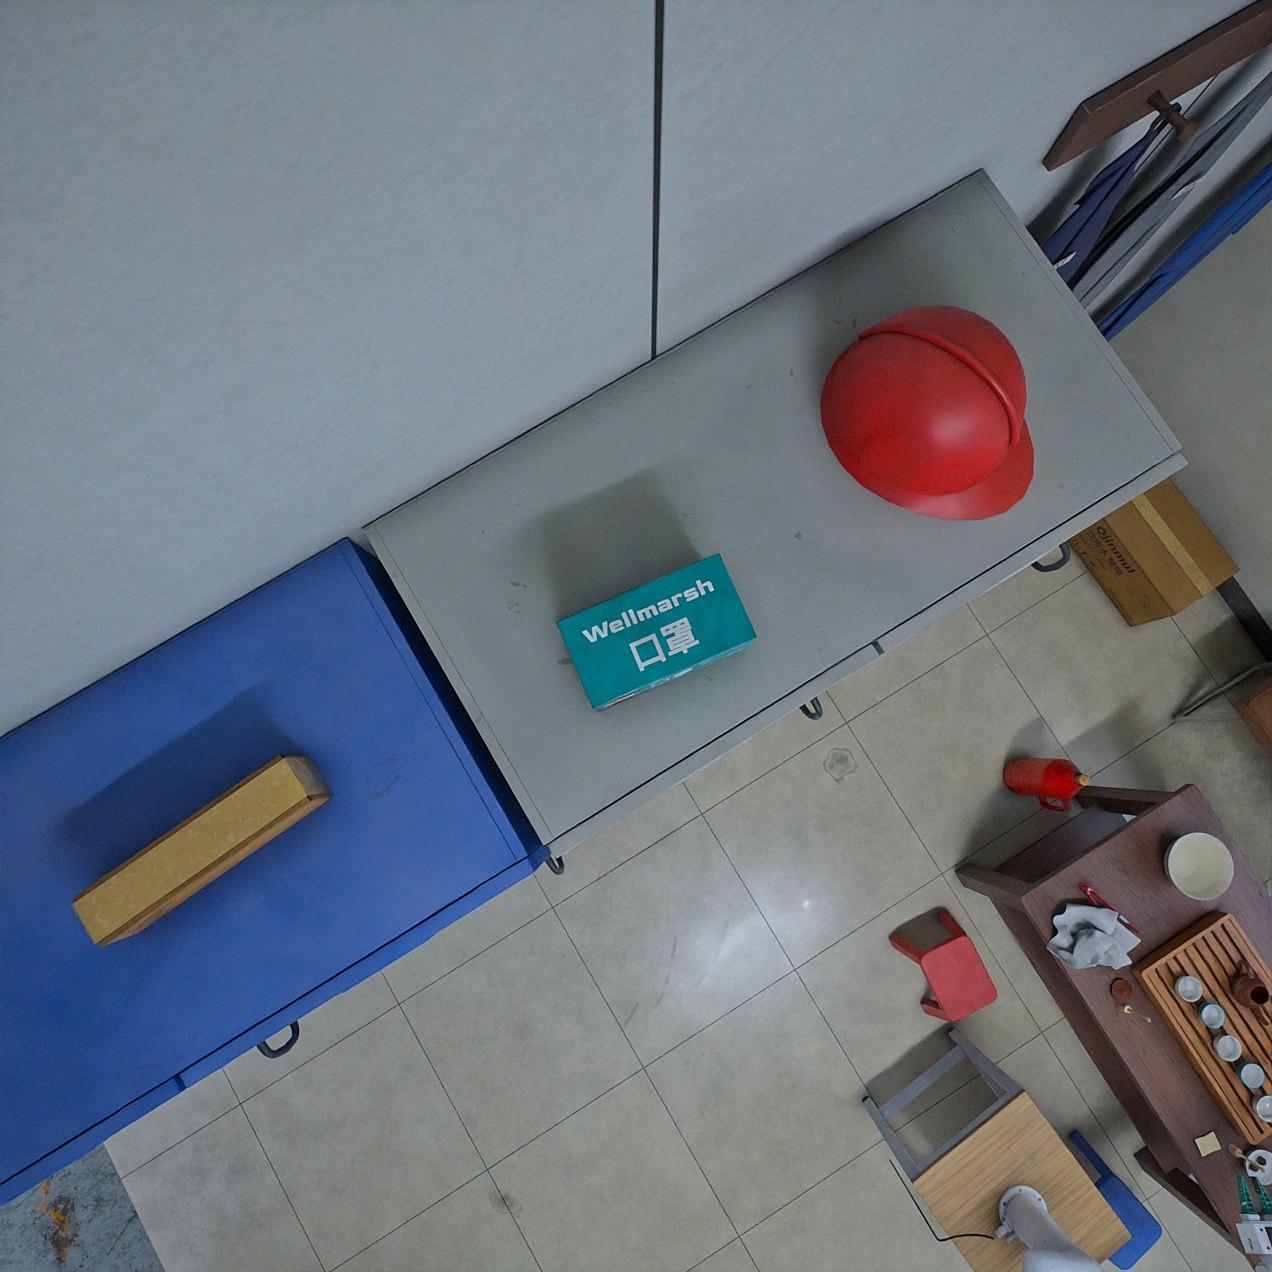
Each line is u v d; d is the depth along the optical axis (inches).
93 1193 98.08
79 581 27.63
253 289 20.42
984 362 30.98
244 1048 33.09
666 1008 100.80
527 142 21.08
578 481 36.06
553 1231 97.51
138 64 14.39
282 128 16.98
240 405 24.10
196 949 33.48
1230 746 104.95
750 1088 99.59
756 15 21.53
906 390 31.52
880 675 106.14
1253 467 92.43
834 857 103.15
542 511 35.88
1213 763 104.66
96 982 33.32
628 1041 100.30
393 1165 98.47
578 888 102.67
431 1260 97.11
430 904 33.71
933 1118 99.14
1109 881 82.84
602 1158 98.56
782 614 35.28
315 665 35.00
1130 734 105.15
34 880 33.84
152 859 31.61
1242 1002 78.01
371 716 34.72
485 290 25.65
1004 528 35.78
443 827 34.12
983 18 27.38
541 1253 97.20
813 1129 98.98
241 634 35.18
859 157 31.07
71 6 13.09
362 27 16.01
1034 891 82.72
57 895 33.76
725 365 36.76
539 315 28.62
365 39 16.26
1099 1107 99.29
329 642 35.13
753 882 102.75
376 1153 98.65
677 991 101.06
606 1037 100.36
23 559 24.93
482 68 18.35
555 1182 98.22
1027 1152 80.44
